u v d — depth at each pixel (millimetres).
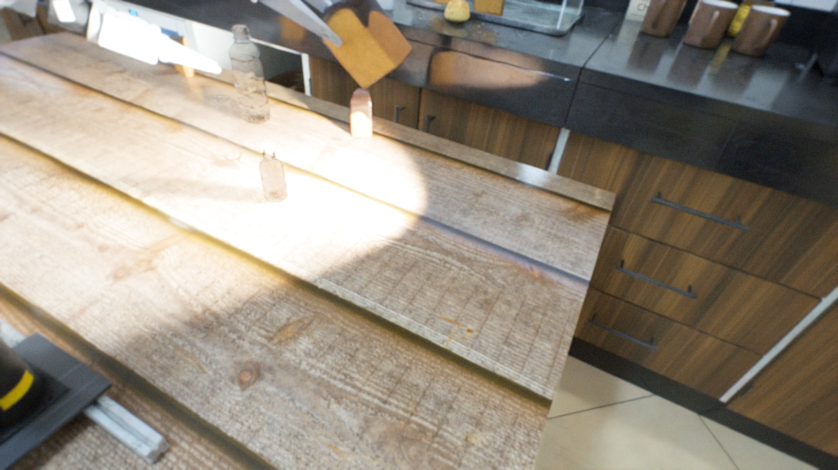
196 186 744
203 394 460
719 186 881
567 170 1020
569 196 821
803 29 1124
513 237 711
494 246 689
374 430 446
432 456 431
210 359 493
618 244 1064
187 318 533
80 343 494
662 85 805
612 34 1070
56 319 516
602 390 1331
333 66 1177
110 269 583
